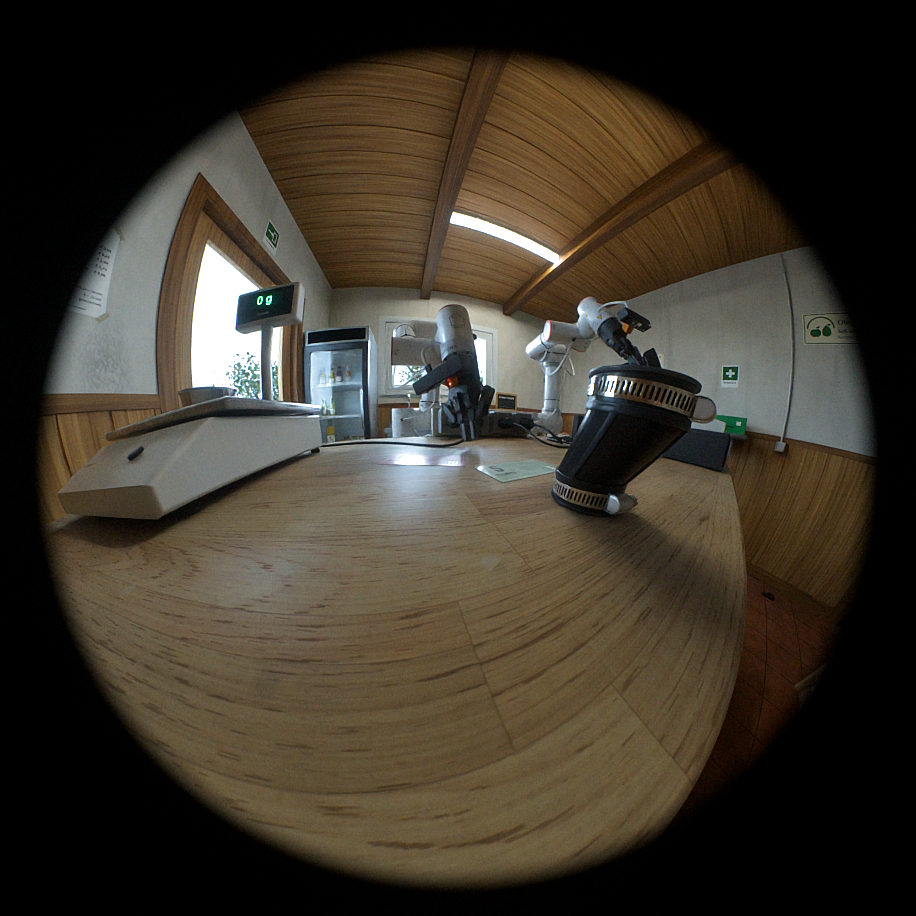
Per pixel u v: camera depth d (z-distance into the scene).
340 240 0.722
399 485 0.161
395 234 0.789
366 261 1.025
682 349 0.832
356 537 0.085
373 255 0.970
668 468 0.234
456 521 0.106
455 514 0.114
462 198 0.521
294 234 0.482
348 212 0.507
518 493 0.146
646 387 0.057
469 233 0.823
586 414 0.101
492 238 0.858
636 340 1.246
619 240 0.552
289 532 0.079
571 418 2.454
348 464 0.233
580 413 2.272
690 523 0.074
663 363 1.050
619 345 0.307
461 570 0.068
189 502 0.062
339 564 0.065
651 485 0.152
